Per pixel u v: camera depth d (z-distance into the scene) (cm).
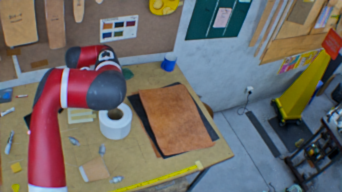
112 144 108.1
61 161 50.8
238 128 244.3
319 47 250.3
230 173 205.0
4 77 110.8
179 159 109.6
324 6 187.1
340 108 174.3
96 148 104.7
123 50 138.9
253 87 250.6
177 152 111.0
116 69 65.7
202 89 209.0
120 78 60.0
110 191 91.8
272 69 239.2
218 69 196.1
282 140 243.0
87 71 57.2
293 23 189.8
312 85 222.0
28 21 91.2
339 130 160.8
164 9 121.7
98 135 109.7
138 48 142.8
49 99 50.7
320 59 203.7
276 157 225.2
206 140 118.9
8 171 83.6
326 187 204.7
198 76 191.7
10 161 87.3
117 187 93.9
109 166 100.0
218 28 156.5
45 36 107.3
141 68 147.9
